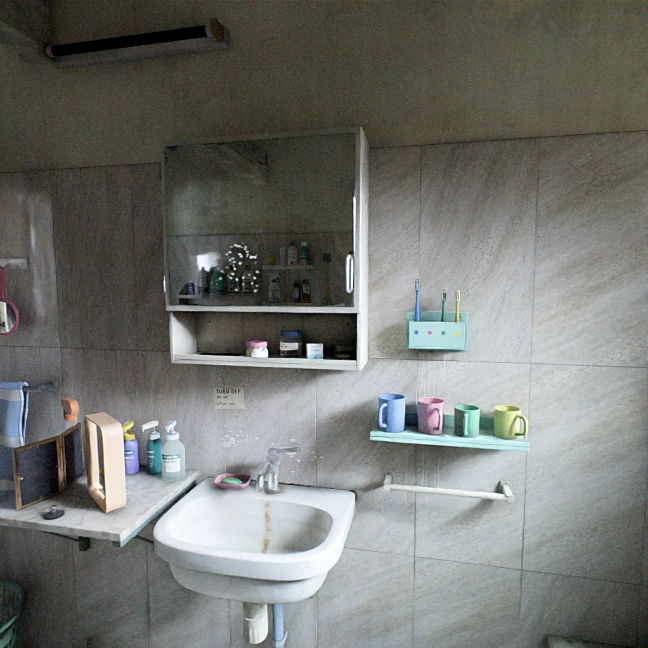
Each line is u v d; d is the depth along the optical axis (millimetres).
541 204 1212
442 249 1278
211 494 1376
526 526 1300
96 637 1672
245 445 1468
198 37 1319
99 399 1571
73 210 1523
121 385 1547
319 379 1392
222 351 1444
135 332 1516
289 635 1495
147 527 1578
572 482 1262
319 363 1236
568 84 1181
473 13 1213
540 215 1215
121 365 1540
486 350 1278
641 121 1153
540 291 1233
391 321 1328
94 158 1499
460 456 1322
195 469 1510
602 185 1177
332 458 1408
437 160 1258
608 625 1278
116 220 1491
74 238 1532
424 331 1259
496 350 1272
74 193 1516
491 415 1292
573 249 1206
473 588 1350
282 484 1442
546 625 1315
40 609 1717
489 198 1239
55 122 1517
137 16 1419
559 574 1294
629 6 1135
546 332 1240
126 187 1472
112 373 1550
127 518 1197
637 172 1157
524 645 1334
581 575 1280
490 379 1283
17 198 1566
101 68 1462
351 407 1379
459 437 1223
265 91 1354
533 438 1273
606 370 1216
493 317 1266
